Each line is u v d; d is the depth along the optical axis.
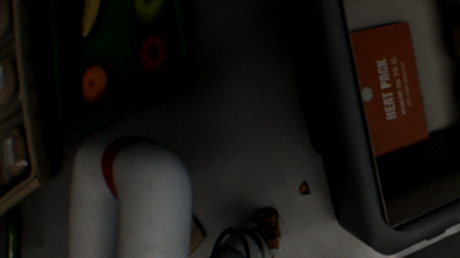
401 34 0.744
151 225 0.287
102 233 0.386
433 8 0.791
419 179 0.823
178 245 0.313
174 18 0.608
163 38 0.557
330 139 0.642
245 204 0.722
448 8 0.760
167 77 0.604
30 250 0.535
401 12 0.764
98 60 0.553
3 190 0.483
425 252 1.852
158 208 0.290
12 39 0.452
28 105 0.443
